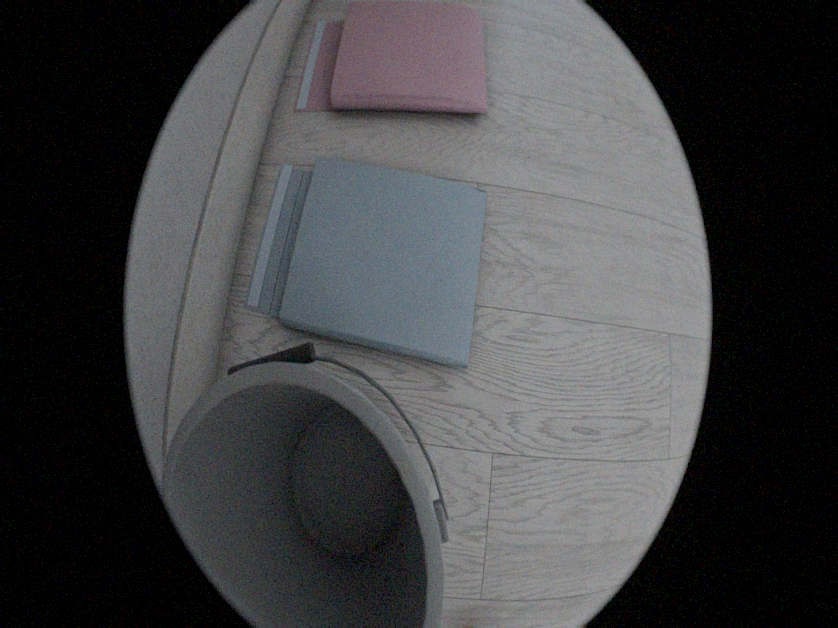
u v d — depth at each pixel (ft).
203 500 0.770
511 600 1.232
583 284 1.506
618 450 1.349
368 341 1.357
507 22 1.860
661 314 1.473
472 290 1.421
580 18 1.906
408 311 1.357
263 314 1.489
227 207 1.418
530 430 1.377
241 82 1.405
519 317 1.476
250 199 1.612
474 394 1.410
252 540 0.960
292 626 0.817
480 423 1.386
